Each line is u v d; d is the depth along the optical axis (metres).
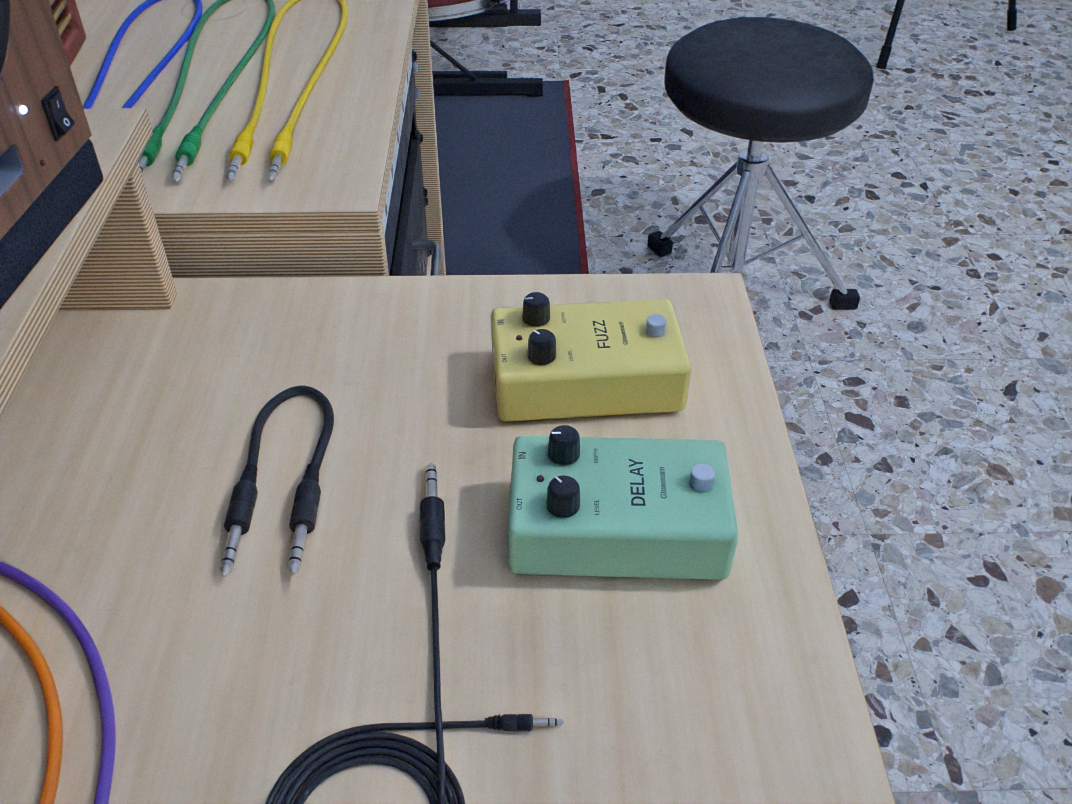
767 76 1.498
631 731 0.457
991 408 1.698
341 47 0.904
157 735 0.455
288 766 0.441
